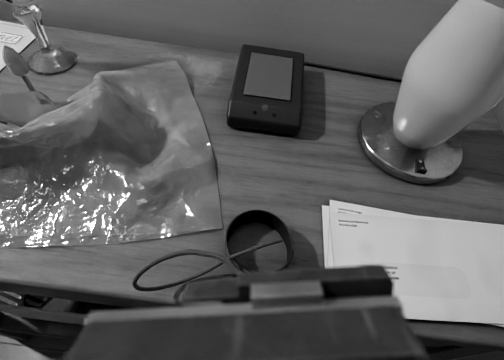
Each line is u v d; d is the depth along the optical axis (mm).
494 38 271
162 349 89
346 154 410
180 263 308
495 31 268
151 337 93
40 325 814
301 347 87
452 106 316
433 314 297
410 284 312
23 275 288
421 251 334
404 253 331
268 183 372
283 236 328
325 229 343
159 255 311
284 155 399
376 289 107
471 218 372
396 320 94
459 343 297
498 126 471
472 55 284
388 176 396
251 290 103
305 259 323
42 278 289
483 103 309
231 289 111
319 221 350
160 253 312
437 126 346
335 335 90
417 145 388
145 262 306
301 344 88
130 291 289
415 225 351
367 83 500
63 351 930
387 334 89
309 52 528
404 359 83
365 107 466
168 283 297
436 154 400
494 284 321
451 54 295
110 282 292
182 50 503
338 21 482
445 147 409
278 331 92
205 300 108
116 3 494
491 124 472
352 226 343
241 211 348
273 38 515
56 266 296
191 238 324
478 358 673
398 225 349
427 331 294
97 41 495
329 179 384
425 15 462
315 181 381
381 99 481
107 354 88
